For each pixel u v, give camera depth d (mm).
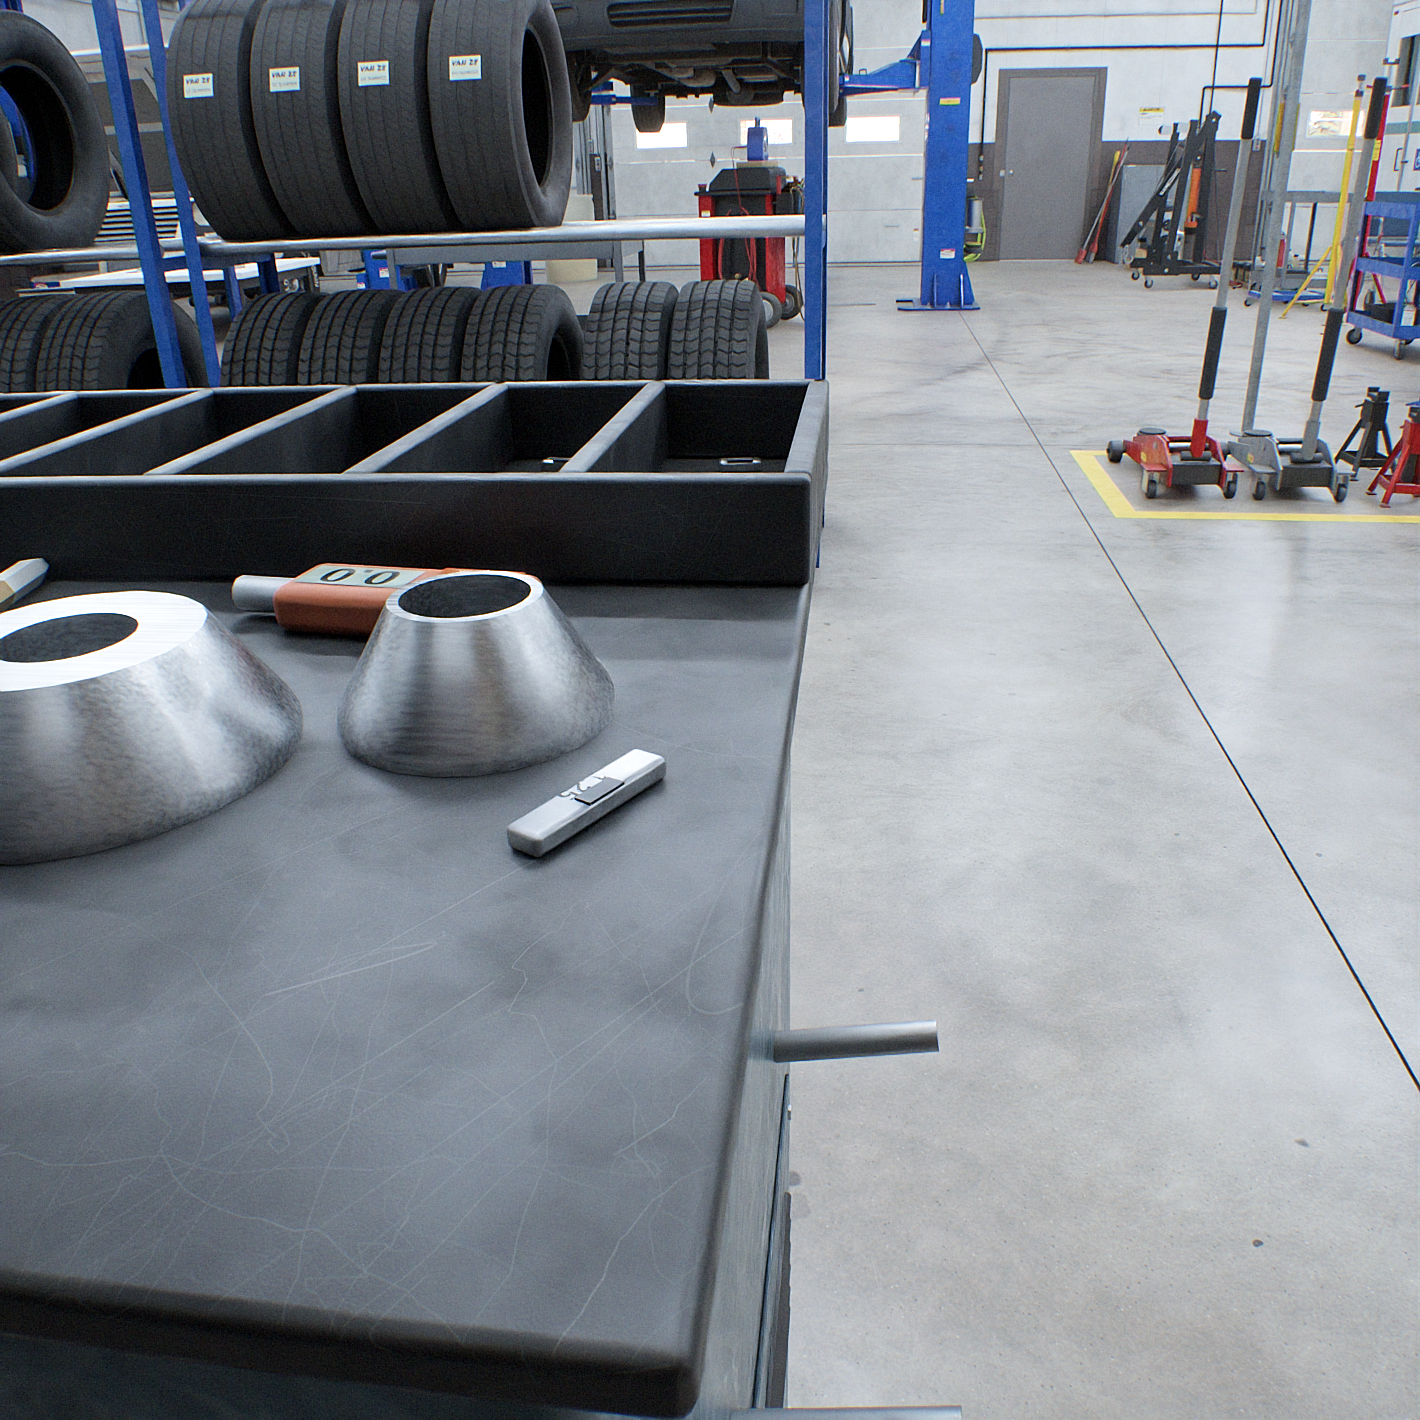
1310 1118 1412
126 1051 233
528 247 4375
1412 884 1861
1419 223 8738
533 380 3213
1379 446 4699
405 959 259
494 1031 237
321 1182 201
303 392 710
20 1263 186
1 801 299
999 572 3344
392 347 3265
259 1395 201
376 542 496
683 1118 213
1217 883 1886
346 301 3376
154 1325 180
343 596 434
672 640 430
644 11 6920
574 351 3663
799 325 8690
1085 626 2942
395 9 2916
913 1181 1350
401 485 484
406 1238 190
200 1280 183
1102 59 13023
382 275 9358
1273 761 2259
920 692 2604
